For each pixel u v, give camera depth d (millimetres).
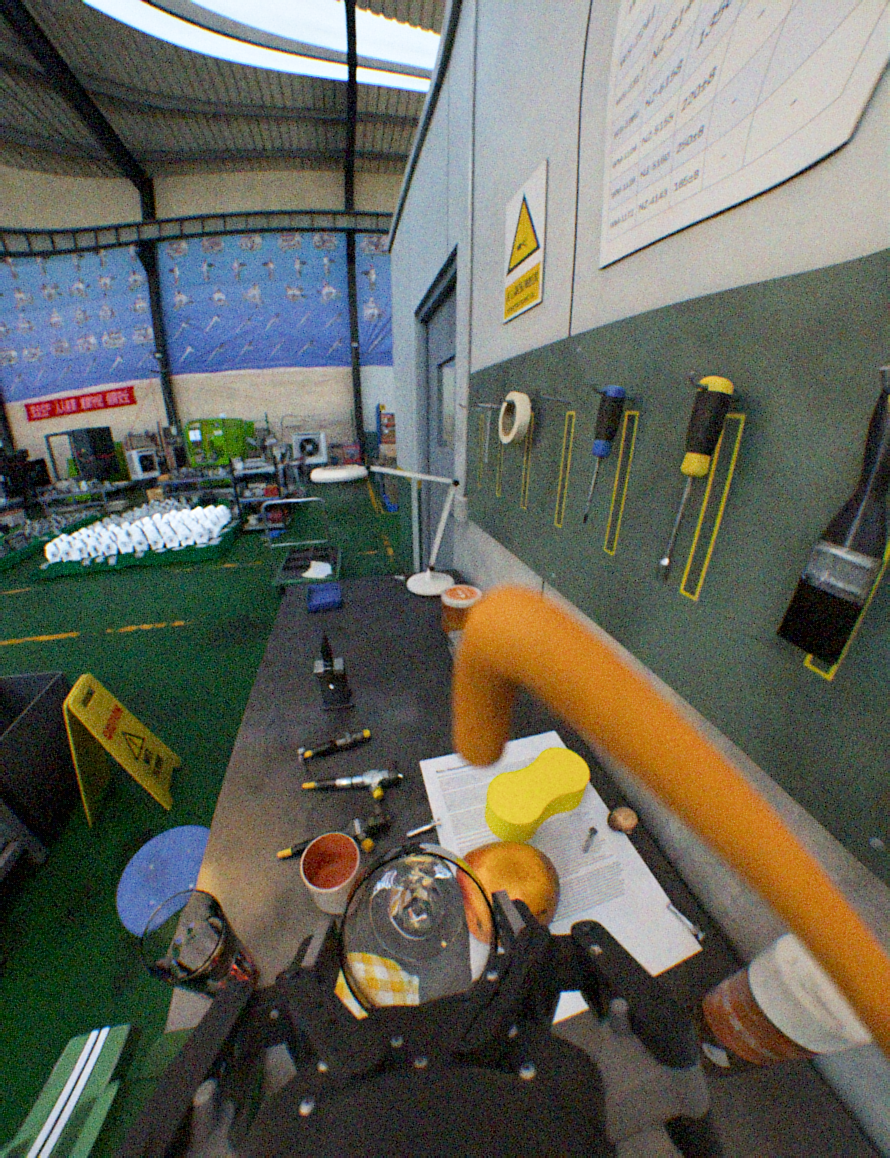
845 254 227
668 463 453
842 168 217
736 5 264
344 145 7637
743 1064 244
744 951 375
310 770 661
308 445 10358
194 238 8451
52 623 2722
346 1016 80
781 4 239
